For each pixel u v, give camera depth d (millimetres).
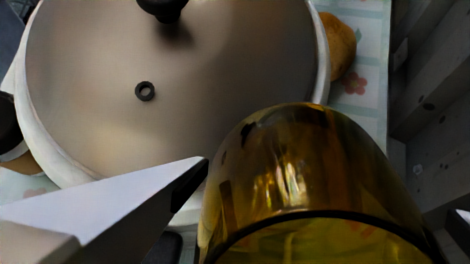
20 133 371
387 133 542
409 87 493
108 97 252
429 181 402
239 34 266
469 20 385
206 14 269
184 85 250
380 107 486
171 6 239
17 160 392
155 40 261
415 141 501
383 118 479
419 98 458
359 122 478
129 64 255
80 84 258
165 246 270
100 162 252
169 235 274
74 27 274
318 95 287
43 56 276
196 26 265
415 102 467
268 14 278
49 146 274
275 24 276
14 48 1084
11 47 1072
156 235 92
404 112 495
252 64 261
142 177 97
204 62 255
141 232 82
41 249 52
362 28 534
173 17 263
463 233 103
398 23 610
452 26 463
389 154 525
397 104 523
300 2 303
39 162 278
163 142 244
